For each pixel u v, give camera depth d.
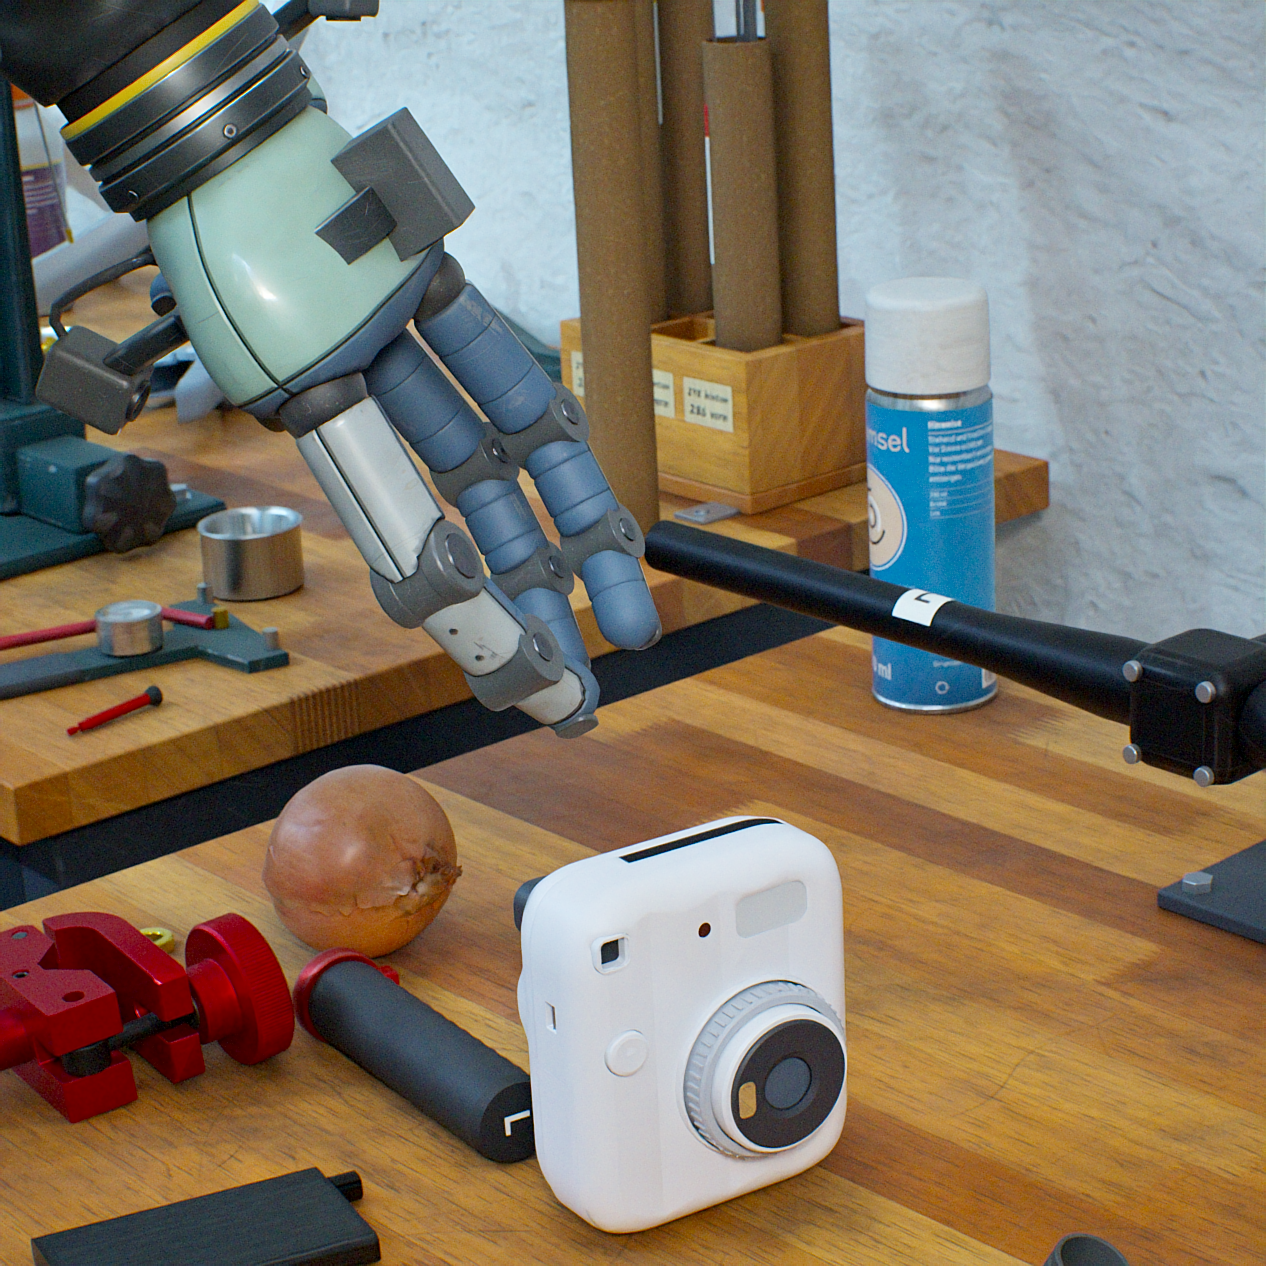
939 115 1.829
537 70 2.114
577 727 0.773
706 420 1.725
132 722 1.448
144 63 0.713
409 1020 1.060
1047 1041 1.087
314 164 0.729
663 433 1.757
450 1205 0.995
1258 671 1.079
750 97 1.668
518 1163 1.021
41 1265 0.954
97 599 1.633
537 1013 0.949
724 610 1.649
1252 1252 0.936
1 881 1.482
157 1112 1.065
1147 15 1.651
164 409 2.018
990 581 1.401
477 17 2.144
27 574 1.682
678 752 1.378
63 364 0.778
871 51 1.851
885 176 1.887
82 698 1.483
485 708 1.580
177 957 1.190
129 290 2.389
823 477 1.749
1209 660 1.080
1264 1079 1.047
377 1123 1.052
